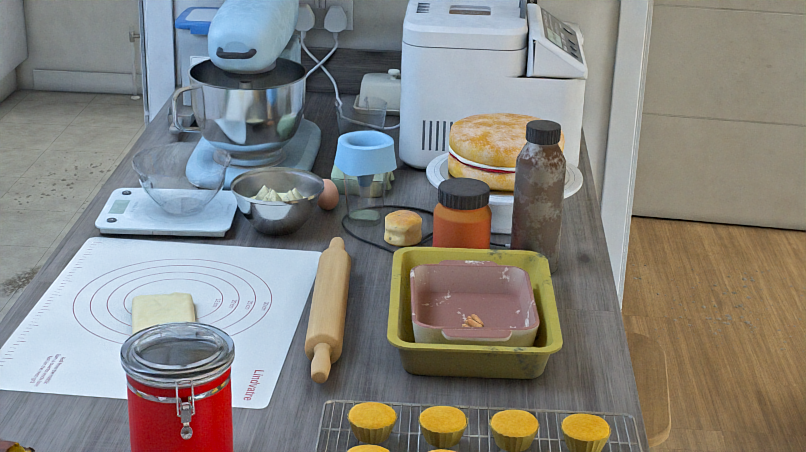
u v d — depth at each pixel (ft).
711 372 11.965
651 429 7.030
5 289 13.143
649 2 9.314
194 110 7.761
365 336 6.163
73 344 6.006
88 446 5.237
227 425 4.928
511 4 8.339
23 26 18.804
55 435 5.304
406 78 7.977
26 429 5.340
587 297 6.615
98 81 19.118
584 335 6.233
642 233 14.910
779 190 14.923
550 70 7.856
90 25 18.841
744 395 11.597
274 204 6.985
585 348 6.113
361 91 9.208
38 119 18.024
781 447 10.827
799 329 12.807
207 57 9.115
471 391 5.719
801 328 12.828
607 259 7.052
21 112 18.282
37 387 5.642
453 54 7.847
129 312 6.316
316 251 7.045
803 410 11.386
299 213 7.093
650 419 7.133
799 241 14.820
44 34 18.938
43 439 5.275
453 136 7.286
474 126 7.380
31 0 18.749
